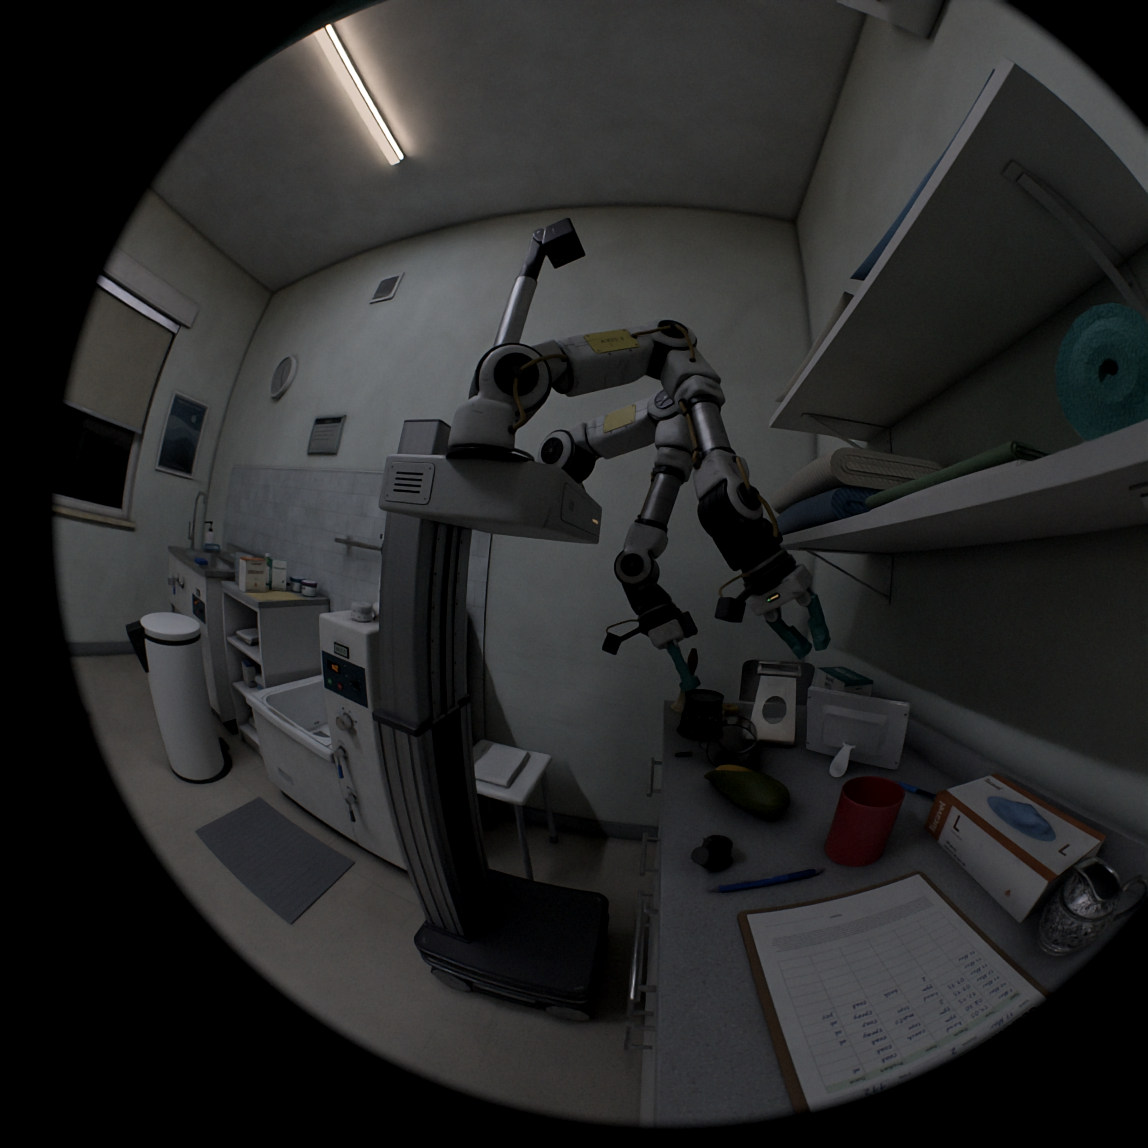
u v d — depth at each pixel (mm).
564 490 485
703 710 702
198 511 1331
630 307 1541
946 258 316
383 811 680
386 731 474
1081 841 106
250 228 897
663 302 1545
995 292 333
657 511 623
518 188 1454
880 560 907
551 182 1442
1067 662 289
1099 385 123
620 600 1383
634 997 144
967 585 555
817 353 645
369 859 655
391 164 1001
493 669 1343
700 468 487
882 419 848
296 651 1082
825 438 1365
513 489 431
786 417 936
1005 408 463
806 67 666
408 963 301
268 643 916
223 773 511
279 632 993
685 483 1439
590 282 1563
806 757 600
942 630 608
